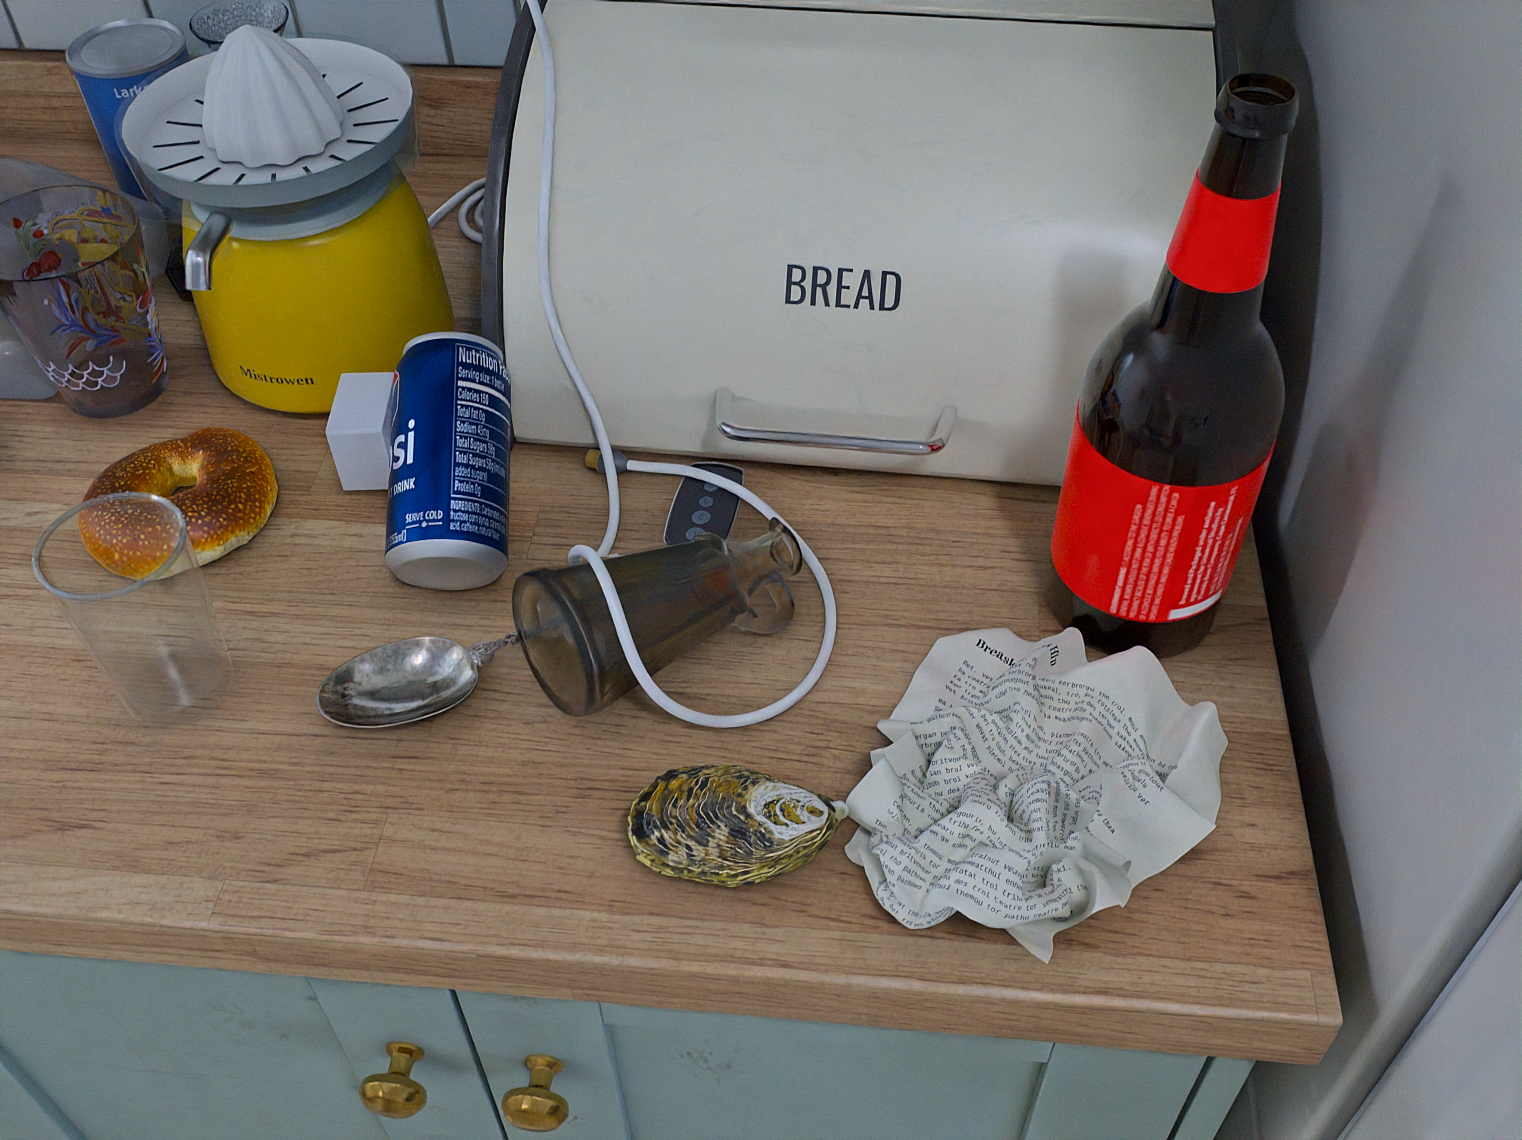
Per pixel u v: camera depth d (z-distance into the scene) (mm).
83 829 647
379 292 789
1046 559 751
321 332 785
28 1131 893
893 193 732
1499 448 515
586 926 611
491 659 696
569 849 637
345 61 812
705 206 741
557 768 666
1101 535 652
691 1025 693
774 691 695
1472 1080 505
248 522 755
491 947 605
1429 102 606
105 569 756
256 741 679
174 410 841
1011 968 595
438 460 703
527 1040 724
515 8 952
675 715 658
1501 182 528
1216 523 632
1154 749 664
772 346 753
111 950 639
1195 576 655
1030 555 753
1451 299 568
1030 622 722
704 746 673
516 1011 701
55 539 771
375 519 778
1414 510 593
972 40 761
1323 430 722
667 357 763
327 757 672
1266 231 554
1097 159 725
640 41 769
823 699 691
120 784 663
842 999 604
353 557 759
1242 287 566
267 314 775
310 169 748
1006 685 671
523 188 751
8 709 694
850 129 740
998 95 740
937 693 686
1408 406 607
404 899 621
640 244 747
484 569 716
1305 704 723
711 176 742
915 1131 778
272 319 777
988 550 756
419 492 699
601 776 663
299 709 691
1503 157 528
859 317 742
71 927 626
